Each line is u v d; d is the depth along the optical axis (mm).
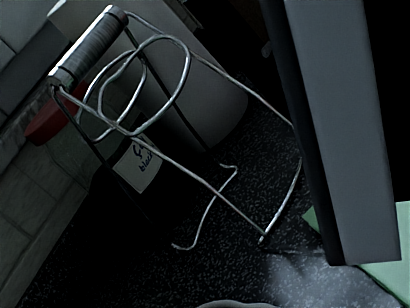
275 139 565
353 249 51
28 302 588
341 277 372
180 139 657
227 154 616
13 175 627
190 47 623
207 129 641
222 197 428
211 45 863
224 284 457
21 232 618
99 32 442
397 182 50
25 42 684
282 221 462
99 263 649
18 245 612
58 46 740
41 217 638
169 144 755
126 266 597
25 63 702
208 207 553
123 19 456
